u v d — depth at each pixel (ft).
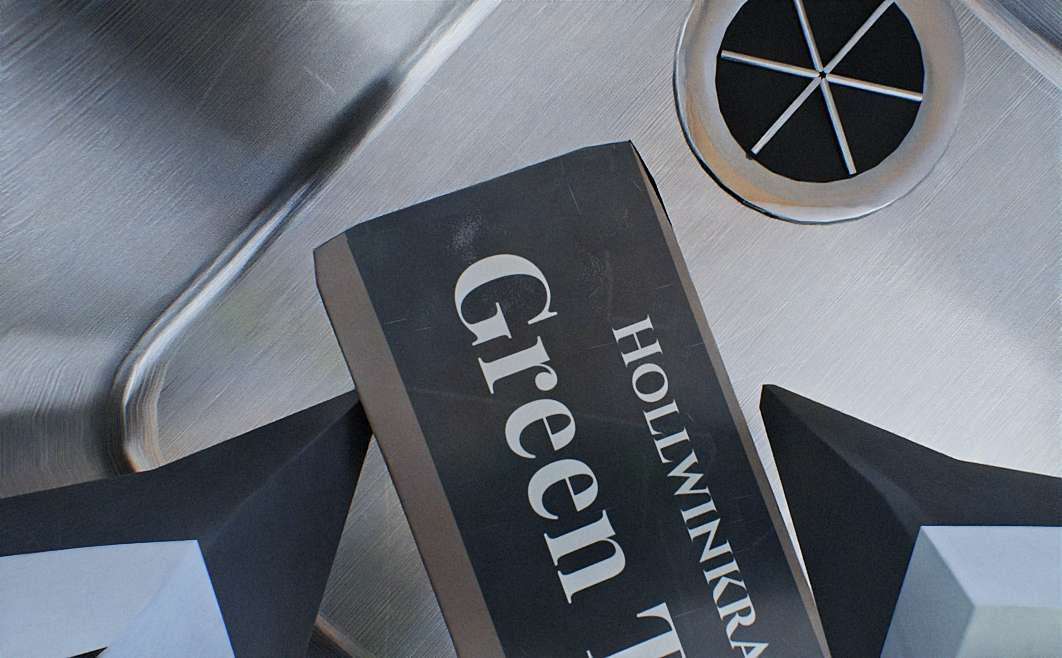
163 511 0.260
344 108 0.591
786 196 0.646
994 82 0.662
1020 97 0.664
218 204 0.548
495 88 0.634
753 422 0.649
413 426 0.379
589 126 0.639
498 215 0.382
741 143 0.646
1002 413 0.663
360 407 0.404
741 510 0.392
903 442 0.342
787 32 0.648
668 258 0.389
